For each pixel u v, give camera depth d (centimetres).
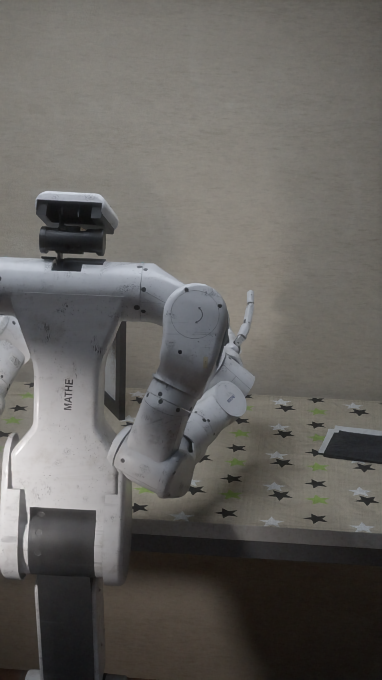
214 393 254.9
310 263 311.3
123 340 293.9
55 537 235.5
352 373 318.0
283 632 339.3
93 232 230.8
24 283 229.6
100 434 233.6
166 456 230.2
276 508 255.8
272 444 287.6
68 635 247.2
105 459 233.6
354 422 301.9
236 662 343.0
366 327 314.5
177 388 227.3
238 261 312.7
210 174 307.5
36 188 312.1
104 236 232.1
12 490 234.8
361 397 319.5
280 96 300.9
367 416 305.8
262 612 338.2
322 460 279.6
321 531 247.3
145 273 229.3
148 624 342.2
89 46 301.6
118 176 309.5
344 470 274.8
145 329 319.6
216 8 296.7
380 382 318.0
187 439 243.8
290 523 249.5
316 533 247.5
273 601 337.1
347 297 312.8
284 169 305.6
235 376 261.5
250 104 302.1
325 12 294.8
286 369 319.2
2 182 312.5
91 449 233.5
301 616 337.6
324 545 248.2
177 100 303.3
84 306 229.2
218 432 252.1
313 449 285.5
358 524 249.8
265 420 301.6
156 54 300.8
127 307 229.2
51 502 235.7
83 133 307.4
